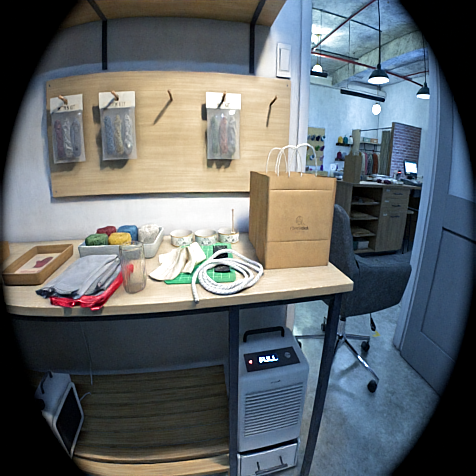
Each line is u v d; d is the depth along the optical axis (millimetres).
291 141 1020
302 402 842
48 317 518
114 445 797
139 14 772
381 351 1577
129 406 957
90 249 719
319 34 4526
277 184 651
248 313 1177
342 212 1034
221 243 908
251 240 921
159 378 1118
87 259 650
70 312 498
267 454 866
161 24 814
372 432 1052
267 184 647
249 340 922
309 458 838
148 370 1140
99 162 867
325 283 632
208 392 1058
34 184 840
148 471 726
